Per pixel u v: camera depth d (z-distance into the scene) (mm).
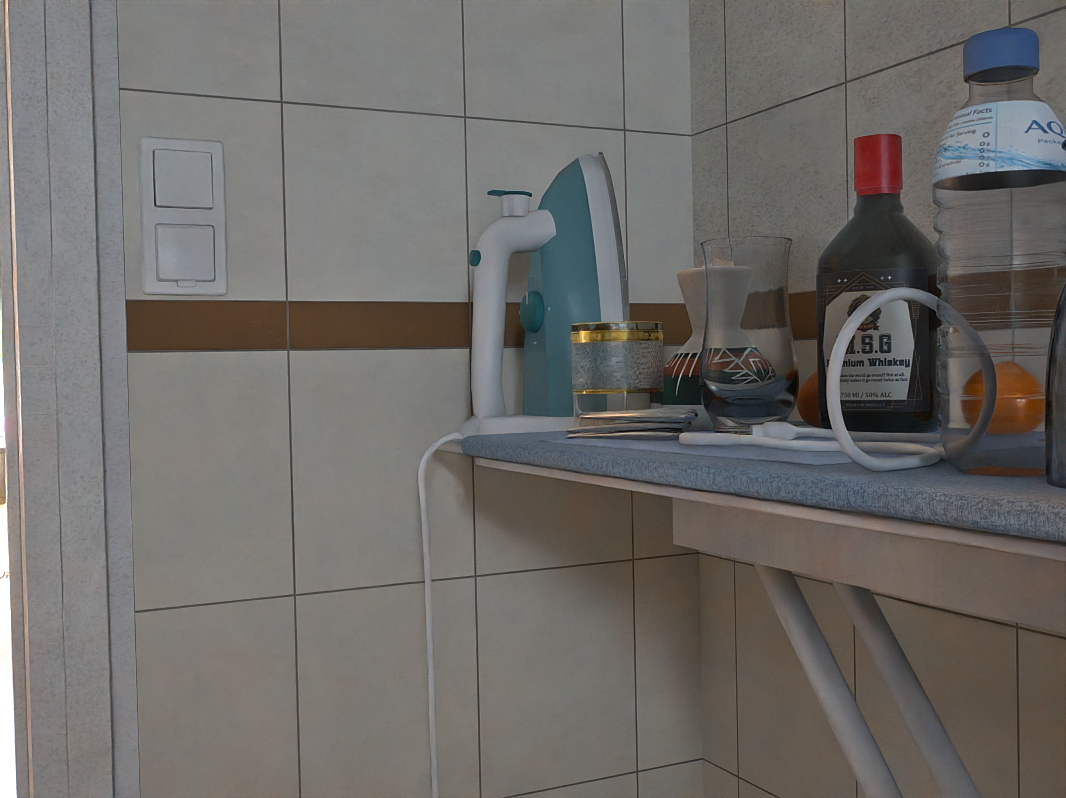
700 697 1398
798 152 1206
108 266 1106
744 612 1315
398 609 1229
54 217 1072
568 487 1316
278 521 1172
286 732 1178
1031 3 938
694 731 1395
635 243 1351
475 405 1118
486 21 1266
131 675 1120
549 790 1310
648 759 1367
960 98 1008
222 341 1145
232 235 1149
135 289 1110
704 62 1354
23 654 1151
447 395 1251
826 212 1170
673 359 1004
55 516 1075
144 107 1111
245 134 1154
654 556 1367
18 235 1059
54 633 1076
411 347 1231
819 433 790
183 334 1129
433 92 1240
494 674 1279
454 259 1253
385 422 1221
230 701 1153
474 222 1262
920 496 500
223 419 1147
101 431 1092
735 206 1308
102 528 1093
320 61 1186
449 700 1256
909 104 1063
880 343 842
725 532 804
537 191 1295
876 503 524
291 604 1179
